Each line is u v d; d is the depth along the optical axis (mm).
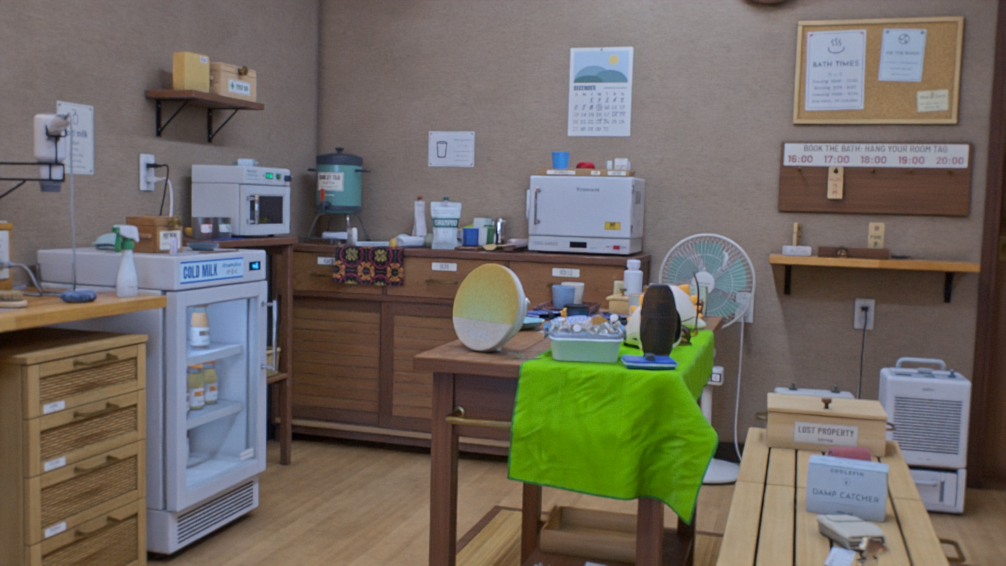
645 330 1834
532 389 1767
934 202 3595
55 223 2856
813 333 3774
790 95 3739
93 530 2323
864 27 3632
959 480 3279
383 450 3955
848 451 2206
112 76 3058
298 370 4019
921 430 3295
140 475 2482
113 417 2381
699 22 3823
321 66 4336
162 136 3311
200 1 3479
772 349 3826
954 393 3262
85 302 2336
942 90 3566
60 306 2241
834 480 1889
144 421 2486
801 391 3494
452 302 3756
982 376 3594
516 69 4063
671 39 3861
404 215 4264
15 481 2130
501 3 4063
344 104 4315
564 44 3993
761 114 3776
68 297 2309
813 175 3718
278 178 3537
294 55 4133
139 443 2472
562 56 4000
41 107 2781
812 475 1906
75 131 2914
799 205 3741
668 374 1707
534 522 2552
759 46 3761
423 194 4230
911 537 1779
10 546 2147
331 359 3968
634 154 3938
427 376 3821
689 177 3877
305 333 3997
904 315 3669
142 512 2497
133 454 2451
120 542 2429
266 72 3926
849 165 3676
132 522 2470
